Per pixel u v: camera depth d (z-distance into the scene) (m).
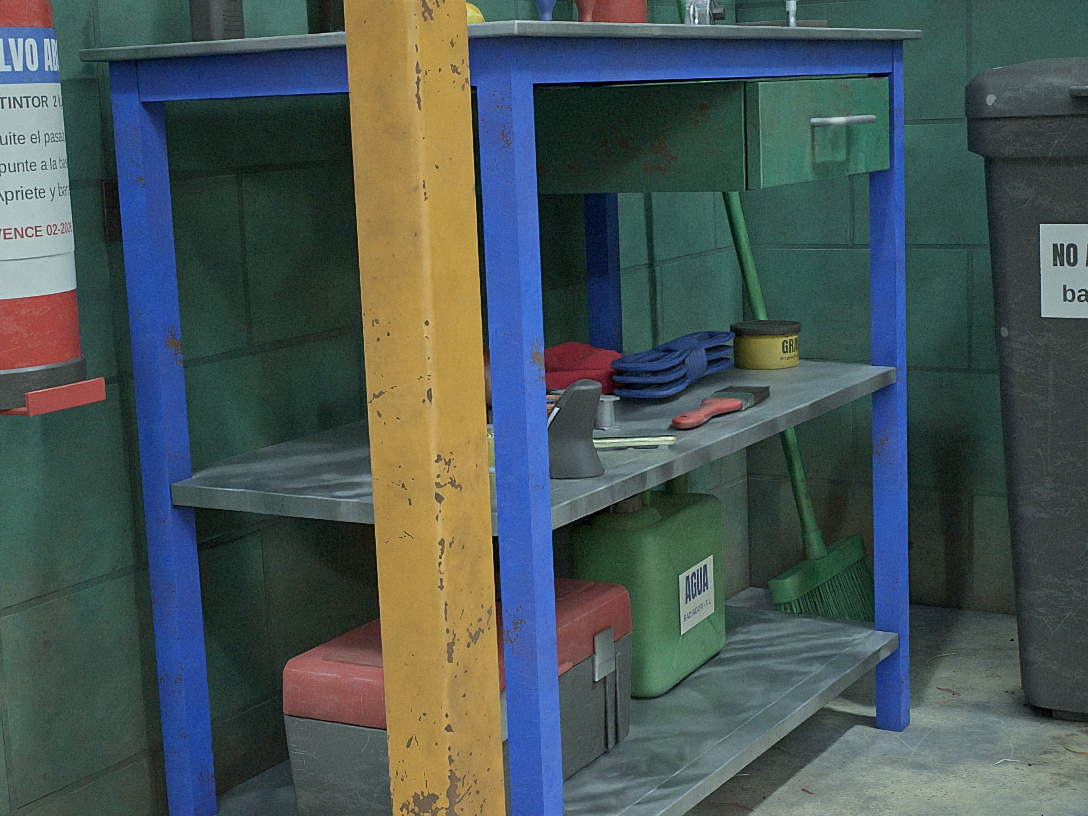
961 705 2.615
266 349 2.107
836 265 3.100
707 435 2.006
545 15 2.259
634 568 2.230
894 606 2.492
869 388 2.355
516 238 1.612
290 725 1.875
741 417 2.107
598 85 2.589
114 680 1.923
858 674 2.372
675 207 2.964
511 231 1.613
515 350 1.632
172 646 1.903
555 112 2.156
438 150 0.710
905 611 2.509
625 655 2.106
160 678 1.919
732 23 3.110
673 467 1.892
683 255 2.996
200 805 1.935
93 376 1.876
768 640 2.483
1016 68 2.346
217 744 2.068
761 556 3.261
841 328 3.114
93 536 1.887
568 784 1.995
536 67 1.627
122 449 1.917
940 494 3.073
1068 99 2.295
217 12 1.786
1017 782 2.321
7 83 1.539
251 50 1.701
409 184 0.705
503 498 1.664
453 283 0.723
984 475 3.029
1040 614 2.496
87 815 1.899
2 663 1.790
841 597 2.818
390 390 0.725
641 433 2.032
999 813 2.226
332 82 1.686
